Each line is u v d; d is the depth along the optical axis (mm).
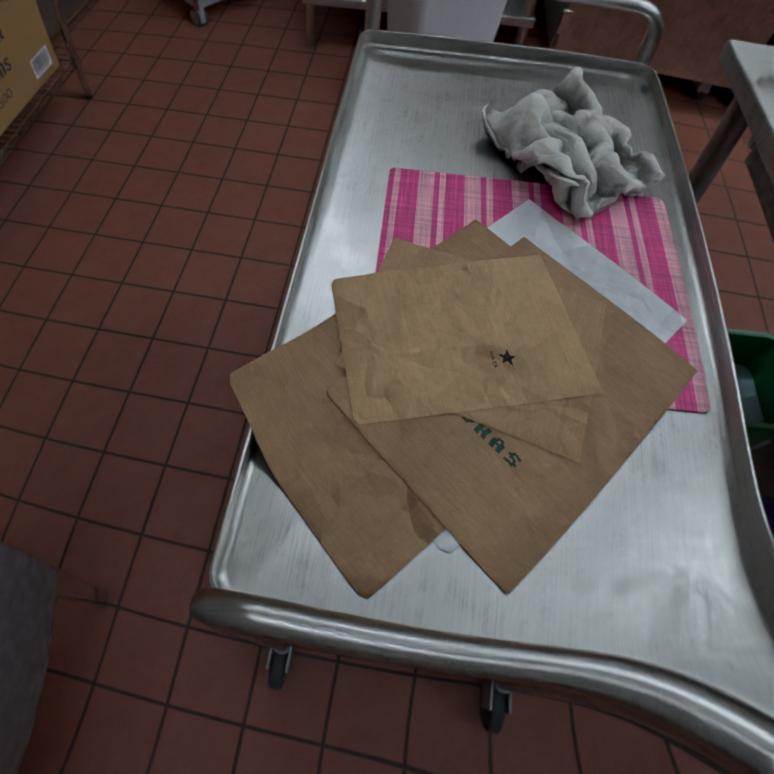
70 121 2013
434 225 634
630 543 433
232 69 2203
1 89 1659
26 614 741
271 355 507
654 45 763
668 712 280
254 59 2244
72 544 1173
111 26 2395
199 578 1139
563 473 469
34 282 1587
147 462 1284
